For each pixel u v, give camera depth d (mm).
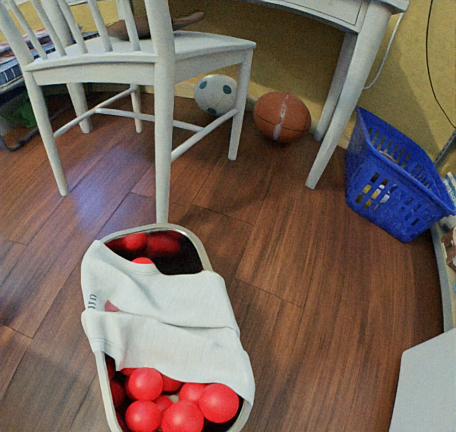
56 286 642
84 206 705
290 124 617
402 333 569
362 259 627
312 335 581
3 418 571
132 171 735
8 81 451
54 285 643
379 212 601
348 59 305
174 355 463
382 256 629
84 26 500
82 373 586
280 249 639
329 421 533
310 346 575
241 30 419
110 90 937
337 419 533
